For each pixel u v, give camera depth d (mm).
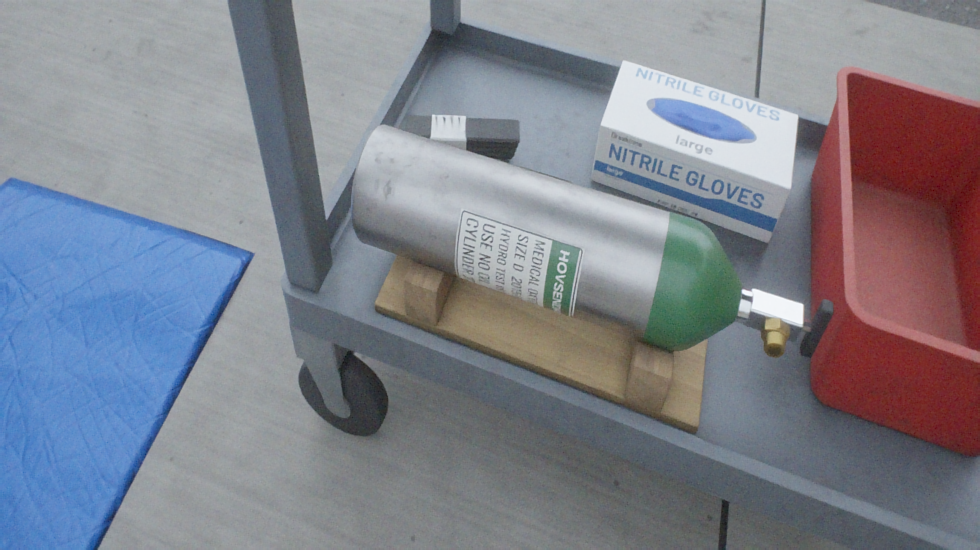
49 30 1419
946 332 799
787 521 679
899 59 1490
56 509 859
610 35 1494
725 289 665
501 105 1005
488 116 990
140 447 912
